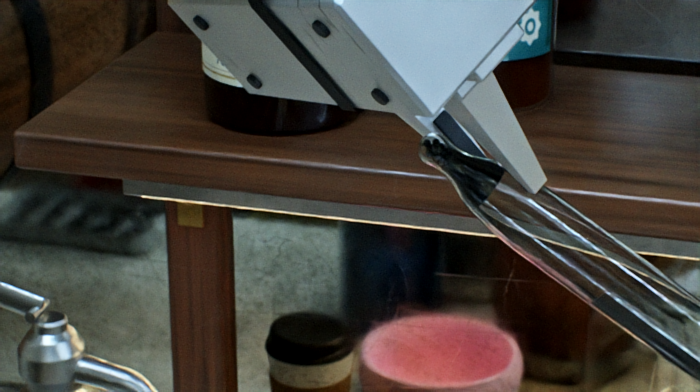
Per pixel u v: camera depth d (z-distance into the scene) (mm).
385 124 917
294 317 1150
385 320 1131
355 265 1122
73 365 811
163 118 927
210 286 1144
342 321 1140
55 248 1185
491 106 549
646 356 1086
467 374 1128
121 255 1172
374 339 1138
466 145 594
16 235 1191
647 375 1090
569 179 841
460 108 547
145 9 1100
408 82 492
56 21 1121
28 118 1154
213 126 914
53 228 1180
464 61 500
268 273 1144
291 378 1168
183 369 1174
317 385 1164
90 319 1198
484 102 547
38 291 1202
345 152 877
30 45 1133
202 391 1176
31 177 1170
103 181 1155
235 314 1163
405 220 867
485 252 1092
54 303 1202
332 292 1135
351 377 1154
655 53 1013
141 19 1103
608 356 1093
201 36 594
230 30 565
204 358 1166
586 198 827
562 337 1098
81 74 1130
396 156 871
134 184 905
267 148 882
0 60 1144
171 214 1132
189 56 1033
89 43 1120
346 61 509
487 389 1127
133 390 808
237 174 877
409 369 1139
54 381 809
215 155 878
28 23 1128
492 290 1100
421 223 865
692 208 813
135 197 1152
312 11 495
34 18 1125
